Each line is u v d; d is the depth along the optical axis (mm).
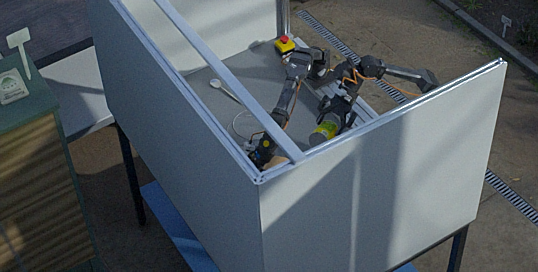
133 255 4009
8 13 4154
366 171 2556
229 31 3800
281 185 2348
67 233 2892
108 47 3183
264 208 2365
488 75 2646
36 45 3962
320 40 5231
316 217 2544
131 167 3864
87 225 2933
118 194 4293
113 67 3235
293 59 3356
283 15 3907
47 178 2692
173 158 2953
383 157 2565
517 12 5449
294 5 5495
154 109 2921
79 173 4398
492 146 4568
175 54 3690
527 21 5136
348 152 2442
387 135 2508
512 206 4252
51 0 4233
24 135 2534
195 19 3641
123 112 3384
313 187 2443
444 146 2739
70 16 4130
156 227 4141
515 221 4179
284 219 2453
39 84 2618
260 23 3883
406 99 4852
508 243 4077
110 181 4359
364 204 2660
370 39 5242
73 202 2827
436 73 5009
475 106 2708
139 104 3088
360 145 2457
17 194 2647
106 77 3418
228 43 3839
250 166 2339
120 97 3327
